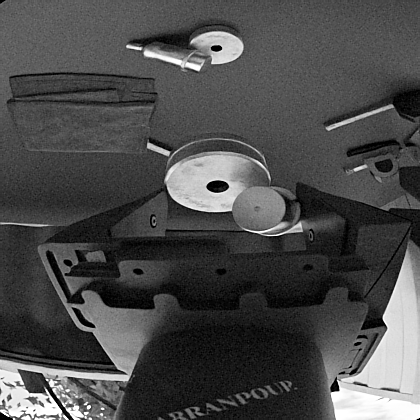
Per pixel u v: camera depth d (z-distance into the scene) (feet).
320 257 0.216
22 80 0.873
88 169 1.722
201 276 0.229
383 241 0.270
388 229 0.265
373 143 1.533
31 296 2.475
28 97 0.948
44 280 2.552
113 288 0.242
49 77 0.897
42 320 2.348
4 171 1.618
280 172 1.903
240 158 0.453
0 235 2.669
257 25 0.756
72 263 0.291
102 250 0.279
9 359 1.883
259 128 1.407
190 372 0.171
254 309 0.218
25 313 2.364
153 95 1.107
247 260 0.221
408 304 2.521
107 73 0.954
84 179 1.852
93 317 0.237
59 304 2.493
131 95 1.091
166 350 0.207
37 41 0.699
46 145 1.313
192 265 0.226
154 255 0.236
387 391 2.218
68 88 0.980
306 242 0.460
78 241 0.274
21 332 2.237
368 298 0.299
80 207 2.358
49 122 1.141
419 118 1.027
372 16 0.638
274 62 0.949
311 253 0.218
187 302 0.235
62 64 0.855
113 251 0.278
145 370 0.190
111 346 0.254
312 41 0.820
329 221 0.343
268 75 1.026
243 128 1.405
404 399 1.888
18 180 1.769
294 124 1.372
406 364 2.187
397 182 2.107
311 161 1.760
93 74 0.946
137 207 0.403
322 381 0.177
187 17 0.712
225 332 0.217
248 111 1.268
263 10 0.682
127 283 0.238
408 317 2.459
